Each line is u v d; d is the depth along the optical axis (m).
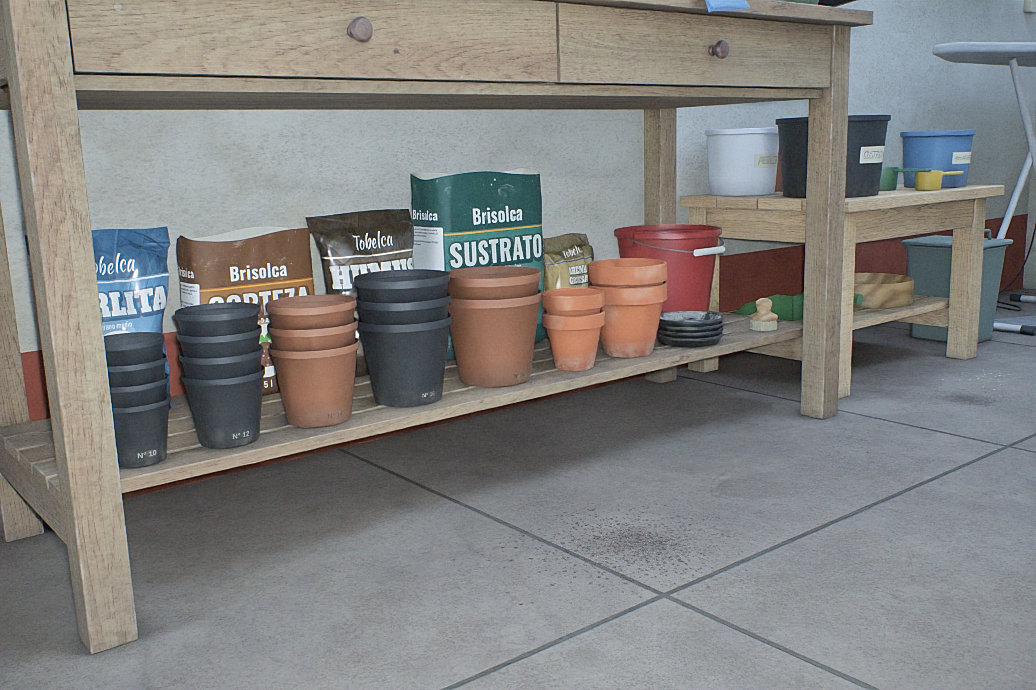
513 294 1.723
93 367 1.215
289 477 1.932
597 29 1.655
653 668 1.189
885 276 2.898
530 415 2.325
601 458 1.990
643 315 1.946
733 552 1.517
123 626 1.282
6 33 1.137
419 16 1.439
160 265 1.640
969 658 1.190
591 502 1.747
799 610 1.324
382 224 1.918
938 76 3.392
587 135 2.432
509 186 2.024
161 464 1.382
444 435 2.184
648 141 2.506
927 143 2.628
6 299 1.593
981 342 2.984
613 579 1.435
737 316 2.407
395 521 1.685
